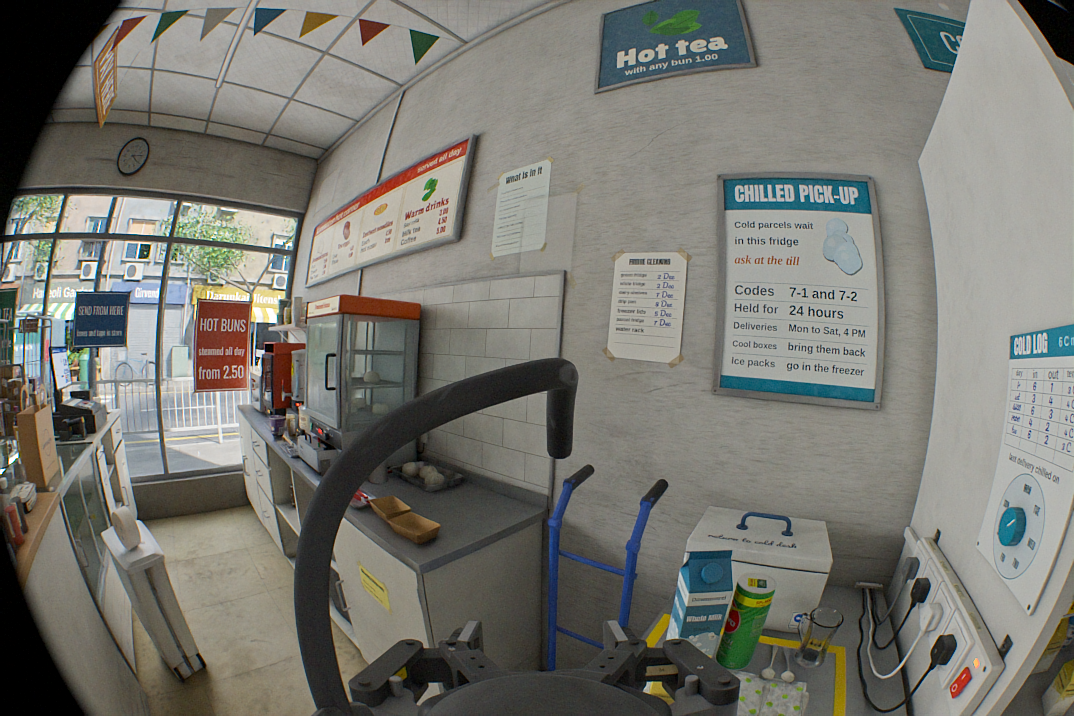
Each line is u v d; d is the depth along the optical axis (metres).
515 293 1.250
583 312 1.129
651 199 1.009
